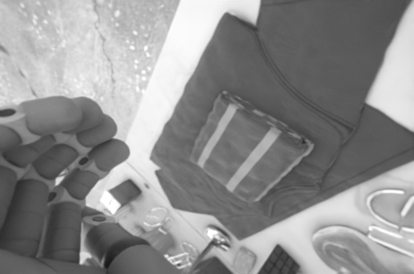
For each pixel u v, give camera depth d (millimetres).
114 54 1809
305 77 392
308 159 453
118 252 97
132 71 1781
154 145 686
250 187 510
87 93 2274
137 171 864
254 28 406
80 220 113
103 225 117
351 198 451
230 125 467
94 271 89
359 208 452
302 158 459
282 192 521
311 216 520
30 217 93
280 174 469
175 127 594
